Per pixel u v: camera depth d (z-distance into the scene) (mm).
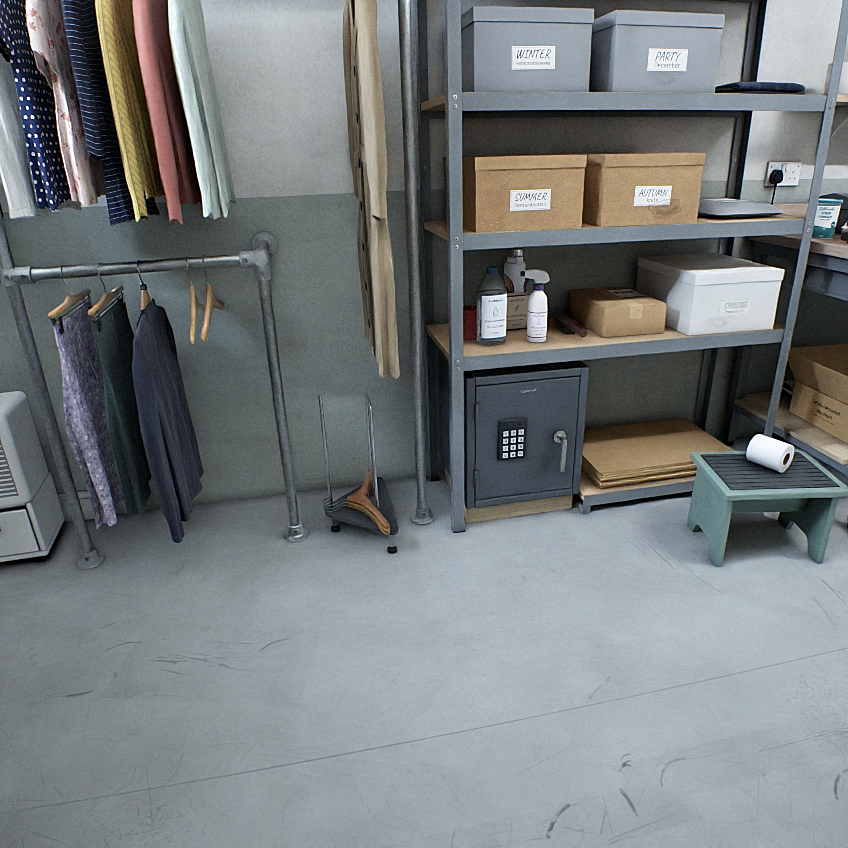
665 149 2189
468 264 2206
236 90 1852
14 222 1862
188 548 2083
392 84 1934
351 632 1698
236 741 1382
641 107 1709
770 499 1946
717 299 2011
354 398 2313
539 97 1646
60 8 1397
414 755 1341
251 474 2346
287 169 1967
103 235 1930
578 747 1346
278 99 1885
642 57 1673
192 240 1990
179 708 1470
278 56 1840
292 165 1966
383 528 1975
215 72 1823
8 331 1978
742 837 1147
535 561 1969
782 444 1868
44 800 1250
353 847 1158
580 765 1305
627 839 1155
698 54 1699
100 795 1261
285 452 1998
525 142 2084
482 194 1730
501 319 1959
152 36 1326
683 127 2172
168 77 1448
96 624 1745
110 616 1776
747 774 1267
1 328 1970
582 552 2005
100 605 1821
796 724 1374
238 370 2184
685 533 2084
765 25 2090
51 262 1927
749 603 1753
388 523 1974
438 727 1407
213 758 1342
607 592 1820
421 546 2062
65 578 1943
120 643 1674
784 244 2180
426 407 2387
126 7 1455
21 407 1948
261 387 2225
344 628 1713
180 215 1481
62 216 1885
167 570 1973
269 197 1988
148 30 1313
